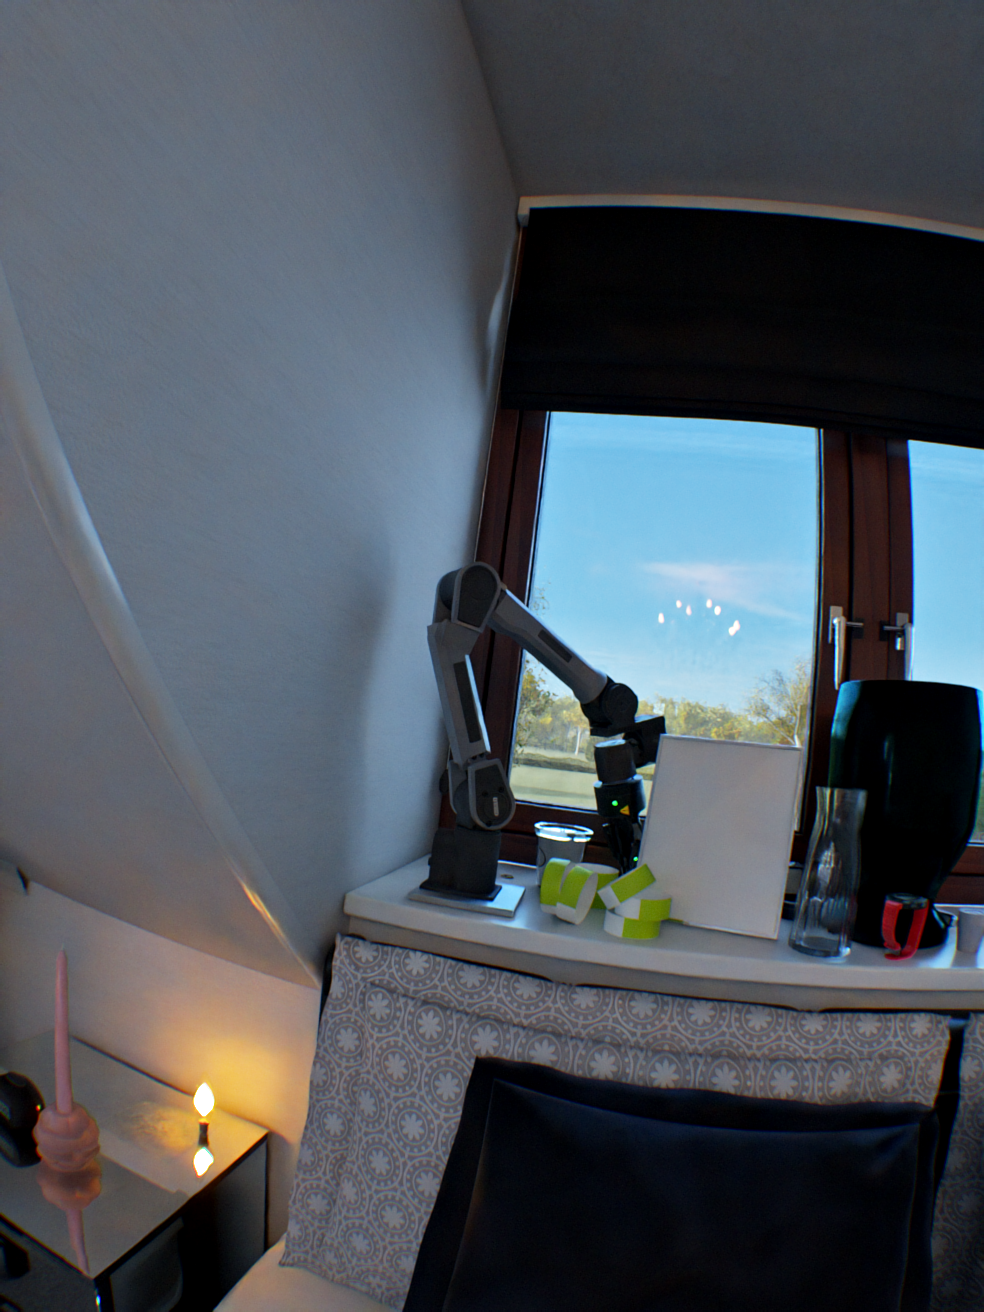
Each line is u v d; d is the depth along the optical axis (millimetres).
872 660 1056
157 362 416
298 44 480
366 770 850
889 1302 303
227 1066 827
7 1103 591
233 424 514
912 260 1098
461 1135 501
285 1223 764
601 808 961
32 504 358
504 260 1262
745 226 1190
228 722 549
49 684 498
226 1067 827
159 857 664
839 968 656
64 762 587
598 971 749
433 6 739
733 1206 381
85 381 355
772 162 1083
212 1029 842
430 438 968
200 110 391
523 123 1101
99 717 505
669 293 1197
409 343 849
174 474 453
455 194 943
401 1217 498
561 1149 449
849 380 1062
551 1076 526
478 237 1081
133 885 762
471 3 832
